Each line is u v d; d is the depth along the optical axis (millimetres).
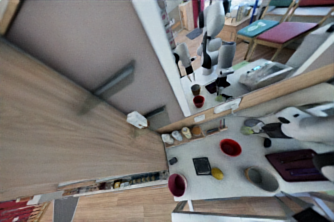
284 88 511
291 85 497
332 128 226
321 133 246
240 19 210
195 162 616
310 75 451
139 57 253
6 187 130
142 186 1112
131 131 450
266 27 231
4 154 138
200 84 358
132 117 338
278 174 433
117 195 1664
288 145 464
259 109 603
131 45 227
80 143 234
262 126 408
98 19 183
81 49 218
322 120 246
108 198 1721
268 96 556
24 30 180
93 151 254
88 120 276
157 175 994
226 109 600
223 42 245
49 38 194
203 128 717
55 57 223
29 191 505
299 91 552
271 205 857
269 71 358
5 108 155
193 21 200
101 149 277
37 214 2336
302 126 277
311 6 210
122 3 171
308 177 389
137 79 308
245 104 595
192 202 1130
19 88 178
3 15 158
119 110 430
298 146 447
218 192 498
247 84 402
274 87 488
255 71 347
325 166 211
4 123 148
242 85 402
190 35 220
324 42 290
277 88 500
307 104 503
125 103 396
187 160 654
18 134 156
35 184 152
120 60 252
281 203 297
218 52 265
